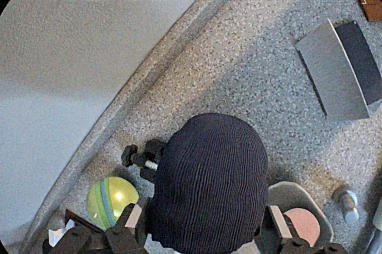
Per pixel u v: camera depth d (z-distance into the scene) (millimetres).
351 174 303
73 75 248
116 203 343
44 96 235
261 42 320
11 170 276
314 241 277
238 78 335
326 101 287
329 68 253
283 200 332
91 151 393
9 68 168
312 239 275
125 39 268
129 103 362
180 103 365
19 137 247
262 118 332
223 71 340
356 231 307
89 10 194
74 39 208
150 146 369
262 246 314
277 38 313
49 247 509
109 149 413
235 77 336
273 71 320
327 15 287
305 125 316
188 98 360
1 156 238
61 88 248
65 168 400
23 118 231
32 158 302
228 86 341
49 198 426
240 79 335
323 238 312
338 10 281
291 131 323
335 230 317
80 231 113
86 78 270
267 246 144
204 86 351
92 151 396
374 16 255
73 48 217
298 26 302
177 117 369
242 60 330
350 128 298
